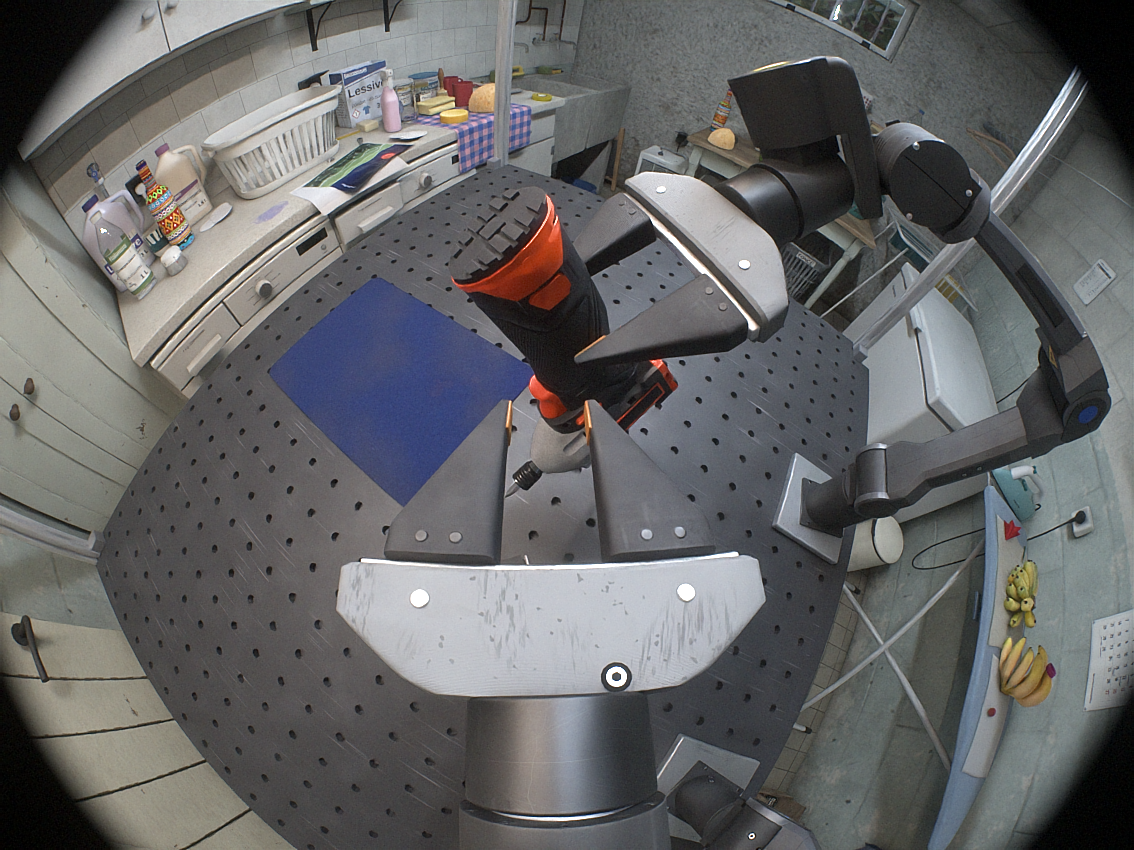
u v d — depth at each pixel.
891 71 0.812
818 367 0.639
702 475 0.493
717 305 0.165
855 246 1.398
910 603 0.985
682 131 1.857
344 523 0.398
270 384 0.463
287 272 0.720
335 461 0.430
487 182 0.775
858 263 1.836
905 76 0.779
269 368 0.476
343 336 0.516
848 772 0.698
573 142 1.609
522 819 0.051
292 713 0.276
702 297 0.169
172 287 0.502
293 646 0.316
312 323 0.524
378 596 0.091
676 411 0.535
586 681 0.080
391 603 0.090
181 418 0.407
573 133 1.547
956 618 0.720
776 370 0.608
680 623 0.092
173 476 0.365
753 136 0.155
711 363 0.589
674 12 1.186
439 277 0.599
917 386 0.871
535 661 0.083
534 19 1.220
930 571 0.969
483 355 0.531
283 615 0.330
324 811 0.219
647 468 0.142
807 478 0.498
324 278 0.574
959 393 0.781
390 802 0.249
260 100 0.613
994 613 0.419
